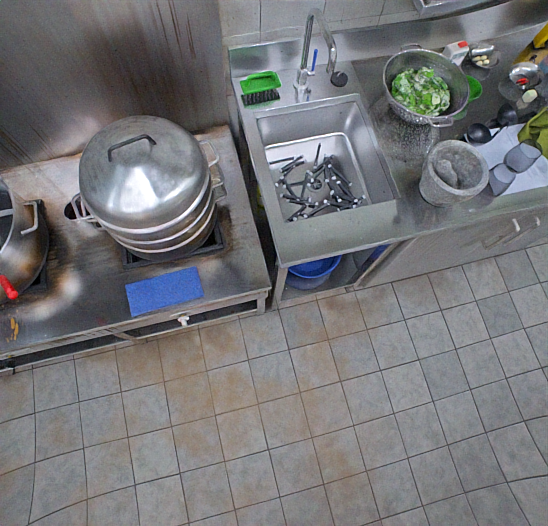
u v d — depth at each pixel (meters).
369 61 1.326
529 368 1.845
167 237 1.095
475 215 1.146
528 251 2.048
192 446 1.677
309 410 1.745
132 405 1.720
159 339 1.820
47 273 1.268
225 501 1.611
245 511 1.601
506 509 1.651
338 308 1.903
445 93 1.212
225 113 1.431
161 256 1.218
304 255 1.082
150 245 1.122
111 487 1.609
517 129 1.259
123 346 1.802
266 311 1.884
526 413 1.777
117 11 0.960
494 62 1.334
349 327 1.875
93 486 1.607
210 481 1.633
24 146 1.313
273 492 1.630
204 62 1.185
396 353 1.845
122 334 1.494
